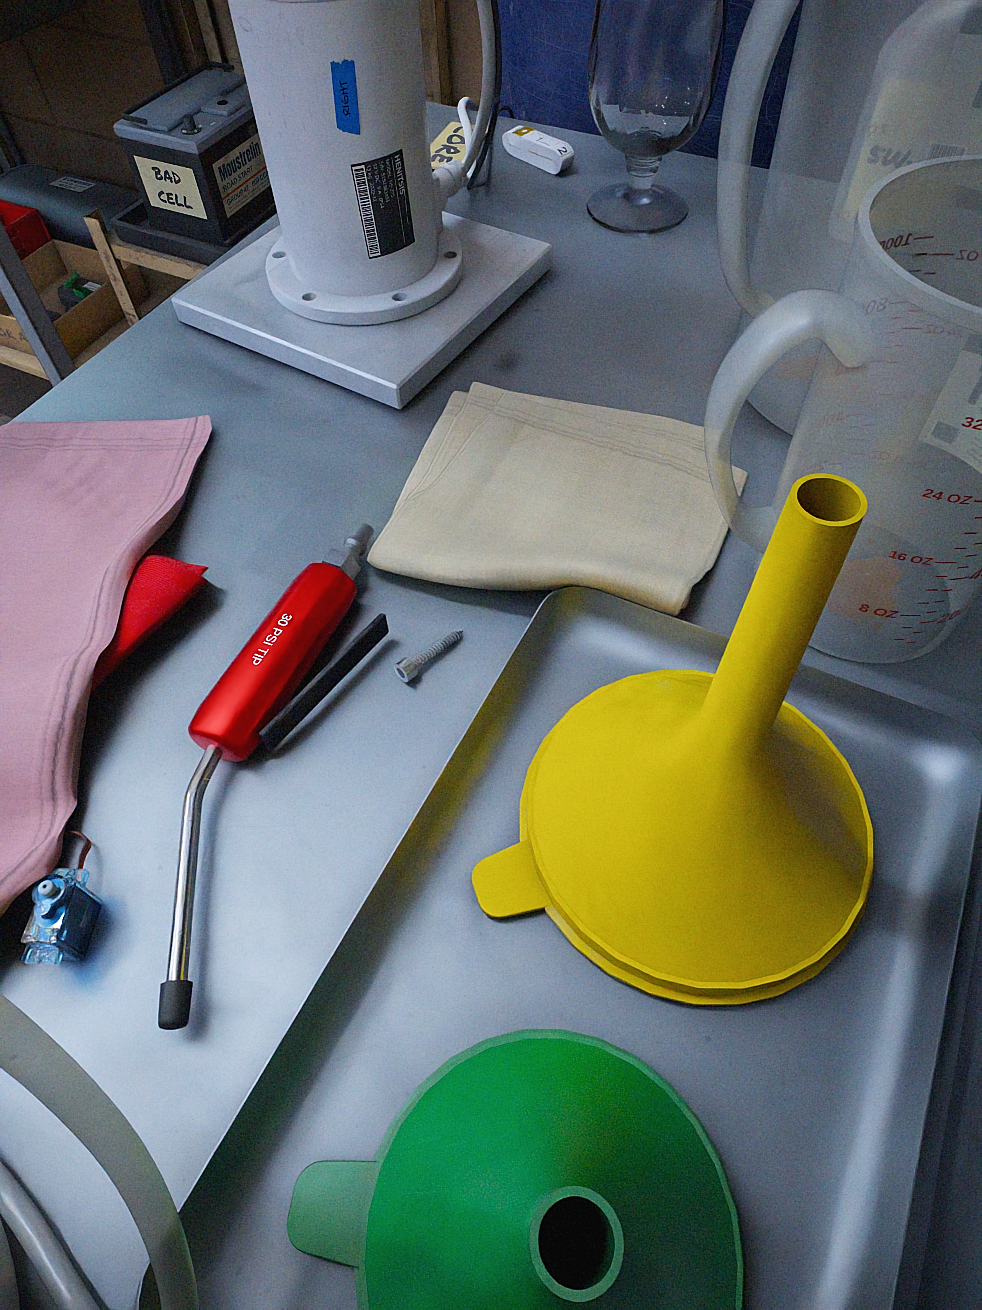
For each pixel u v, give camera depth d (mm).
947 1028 281
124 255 1450
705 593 394
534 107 753
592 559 361
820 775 287
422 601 394
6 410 1903
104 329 1657
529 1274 167
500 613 389
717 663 362
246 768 343
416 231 482
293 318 500
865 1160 256
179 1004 274
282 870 317
